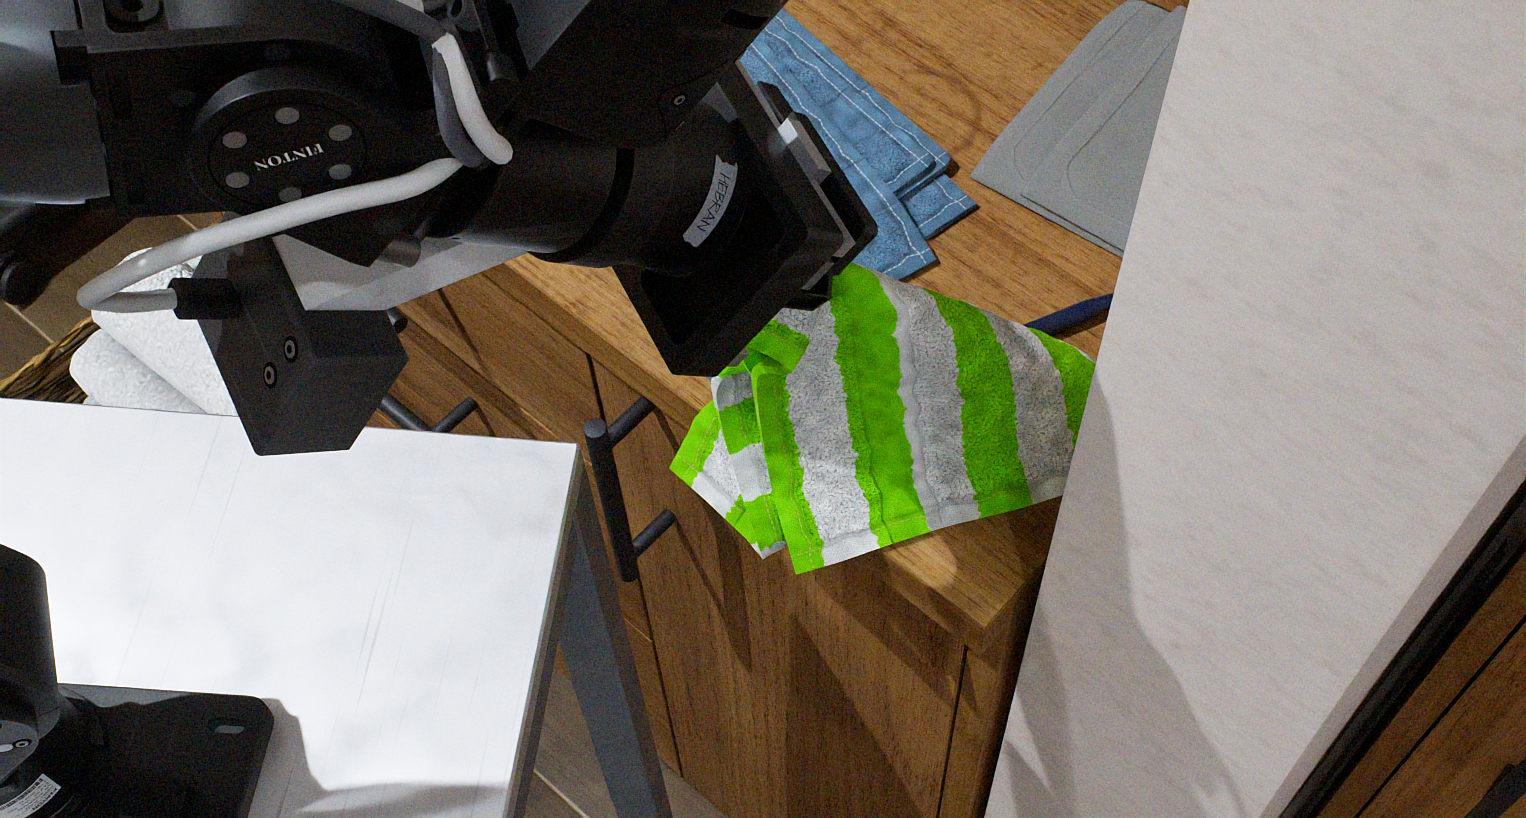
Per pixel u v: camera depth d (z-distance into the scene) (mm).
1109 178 829
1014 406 725
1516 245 398
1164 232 483
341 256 457
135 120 409
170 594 767
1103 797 813
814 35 900
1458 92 379
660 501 984
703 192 525
